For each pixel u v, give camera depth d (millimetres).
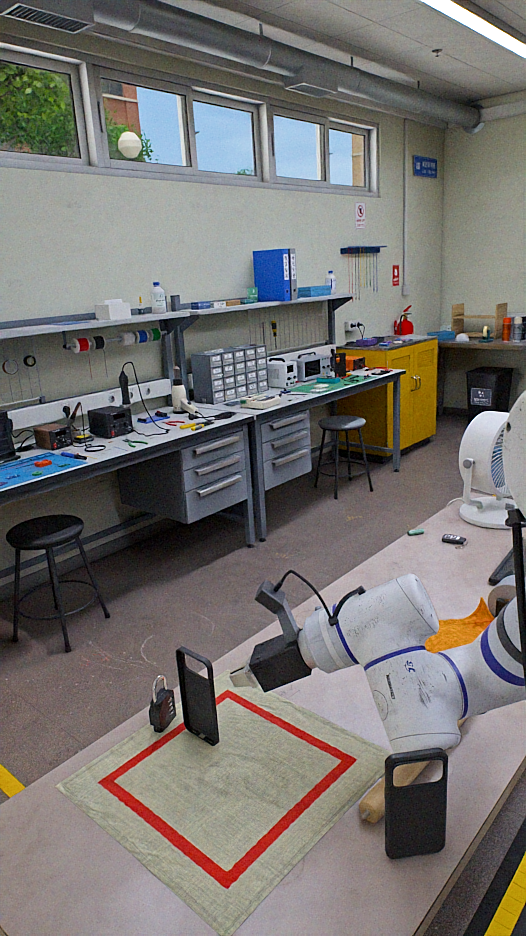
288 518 3971
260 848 883
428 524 1941
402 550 1776
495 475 1914
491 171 5550
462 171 5712
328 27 3612
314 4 3285
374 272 5209
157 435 3059
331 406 4967
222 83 3704
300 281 4514
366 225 5021
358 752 1047
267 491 4479
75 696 2384
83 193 3147
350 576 1645
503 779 977
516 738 1058
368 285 5172
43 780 1028
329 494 4349
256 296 4022
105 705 2324
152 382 3556
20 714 2301
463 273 5947
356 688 1208
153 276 3545
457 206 5822
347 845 881
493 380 5474
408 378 4941
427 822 841
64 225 3097
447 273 6049
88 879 852
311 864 856
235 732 1108
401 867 844
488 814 917
